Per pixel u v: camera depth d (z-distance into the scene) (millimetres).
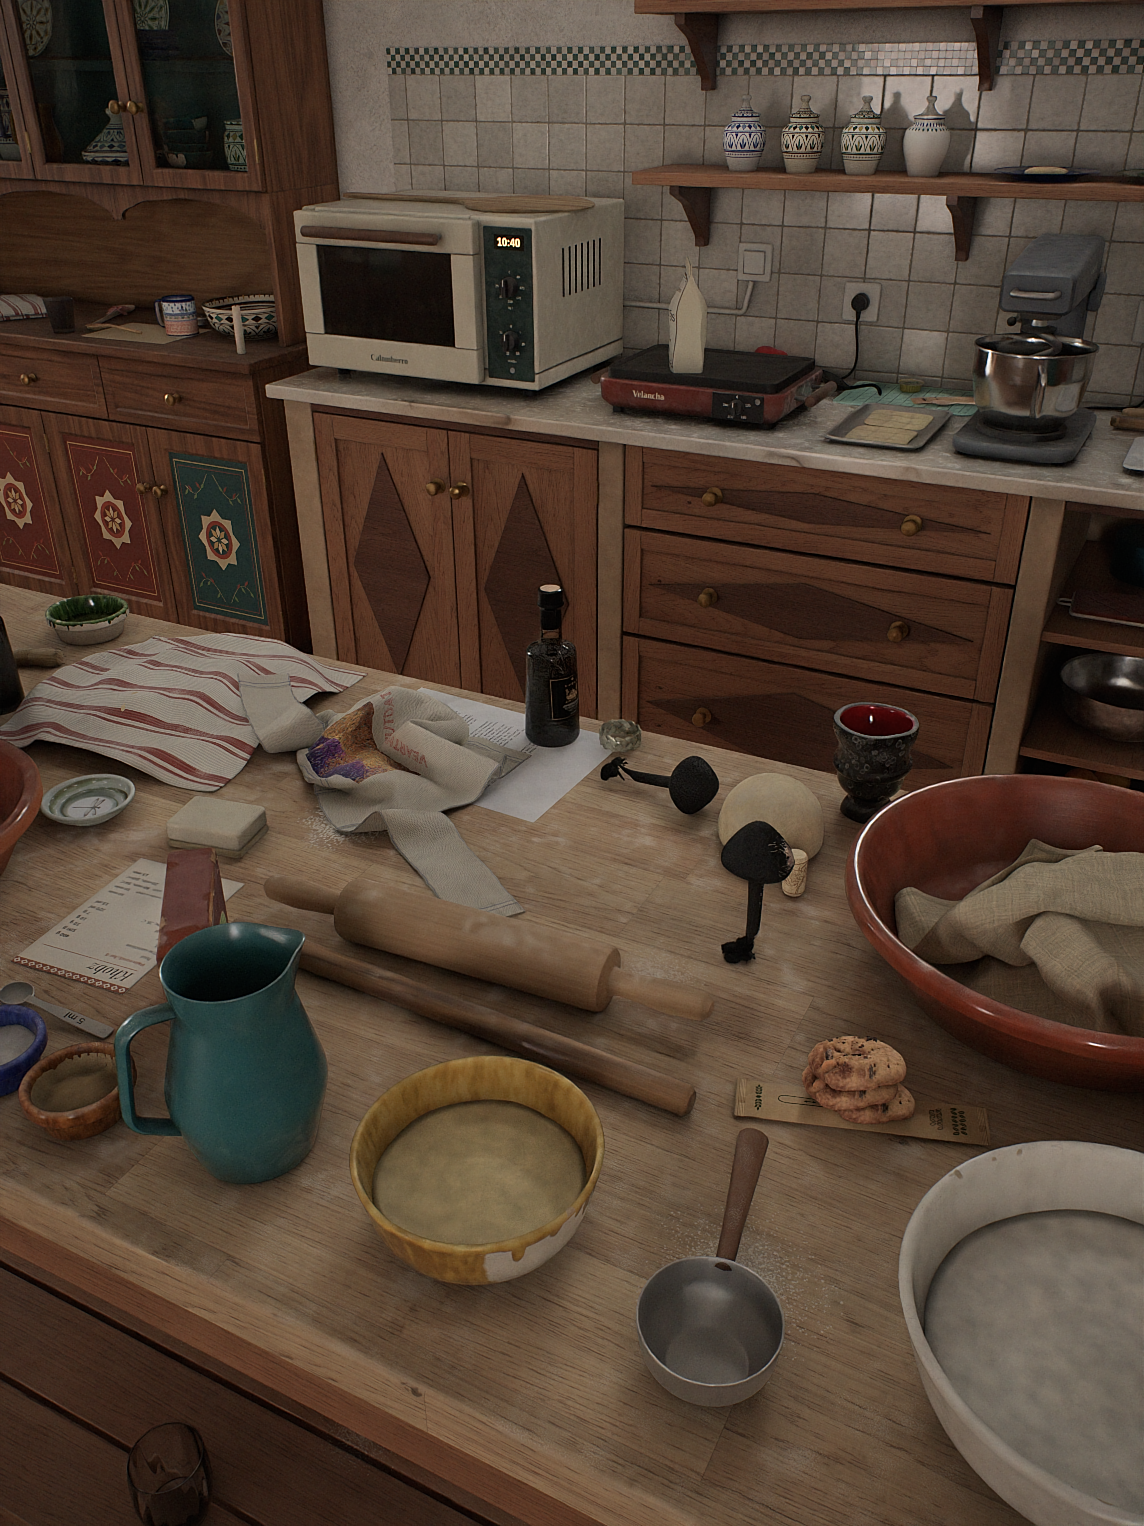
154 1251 871
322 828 1342
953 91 2625
